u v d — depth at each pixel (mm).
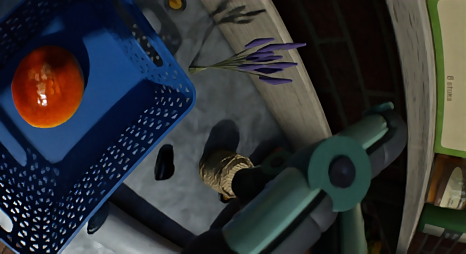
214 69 399
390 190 475
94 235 251
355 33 312
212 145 415
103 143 296
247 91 450
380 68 324
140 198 342
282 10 372
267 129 495
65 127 260
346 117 464
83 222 190
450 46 109
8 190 204
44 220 232
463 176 185
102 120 292
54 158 253
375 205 490
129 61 305
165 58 240
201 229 421
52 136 250
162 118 269
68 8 237
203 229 424
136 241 284
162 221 369
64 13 235
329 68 402
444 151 178
